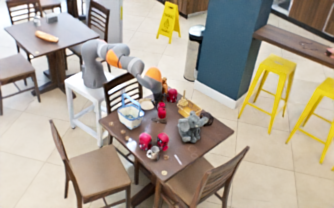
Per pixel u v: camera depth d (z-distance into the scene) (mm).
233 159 2216
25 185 2990
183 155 2405
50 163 3210
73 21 4000
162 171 2274
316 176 3327
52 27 3838
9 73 3552
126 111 2657
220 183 2418
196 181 2590
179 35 5468
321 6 5662
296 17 6117
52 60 3921
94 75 3112
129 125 2537
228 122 3883
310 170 3382
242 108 3860
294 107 4206
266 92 4009
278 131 3821
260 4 3285
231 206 2972
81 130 3600
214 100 4201
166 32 5267
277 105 3562
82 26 3913
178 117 2736
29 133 3507
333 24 5583
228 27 3644
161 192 2763
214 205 2968
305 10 5927
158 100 2663
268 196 3088
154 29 5668
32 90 4012
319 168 3413
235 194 3079
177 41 5385
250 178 3243
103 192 2476
